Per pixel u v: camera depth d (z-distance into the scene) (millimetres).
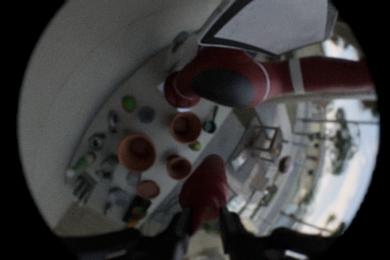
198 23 446
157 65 440
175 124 491
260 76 177
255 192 2387
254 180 2161
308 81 147
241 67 174
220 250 1016
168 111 481
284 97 843
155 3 141
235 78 175
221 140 1636
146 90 428
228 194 88
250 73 172
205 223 1590
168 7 187
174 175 425
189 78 240
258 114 2102
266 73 186
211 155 219
